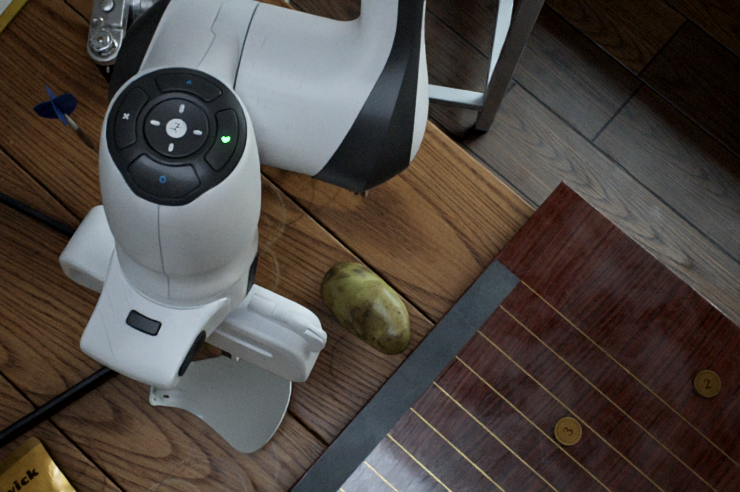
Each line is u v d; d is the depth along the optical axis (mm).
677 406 817
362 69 498
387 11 483
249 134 446
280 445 827
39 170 879
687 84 1707
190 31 488
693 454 808
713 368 825
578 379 821
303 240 869
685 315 835
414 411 811
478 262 867
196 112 439
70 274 654
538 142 1676
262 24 506
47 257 861
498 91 1473
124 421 829
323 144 512
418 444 805
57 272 858
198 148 435
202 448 825
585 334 829
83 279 662
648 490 801
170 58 464
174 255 473
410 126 515
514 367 822
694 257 1634
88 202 873
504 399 815
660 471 804
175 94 440
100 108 894
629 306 836
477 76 1703
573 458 805
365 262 867
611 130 1684
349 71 499
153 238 458
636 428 812
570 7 1737
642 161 1672
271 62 498
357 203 878
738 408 818
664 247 1637
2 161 880
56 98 739
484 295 836
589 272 843
